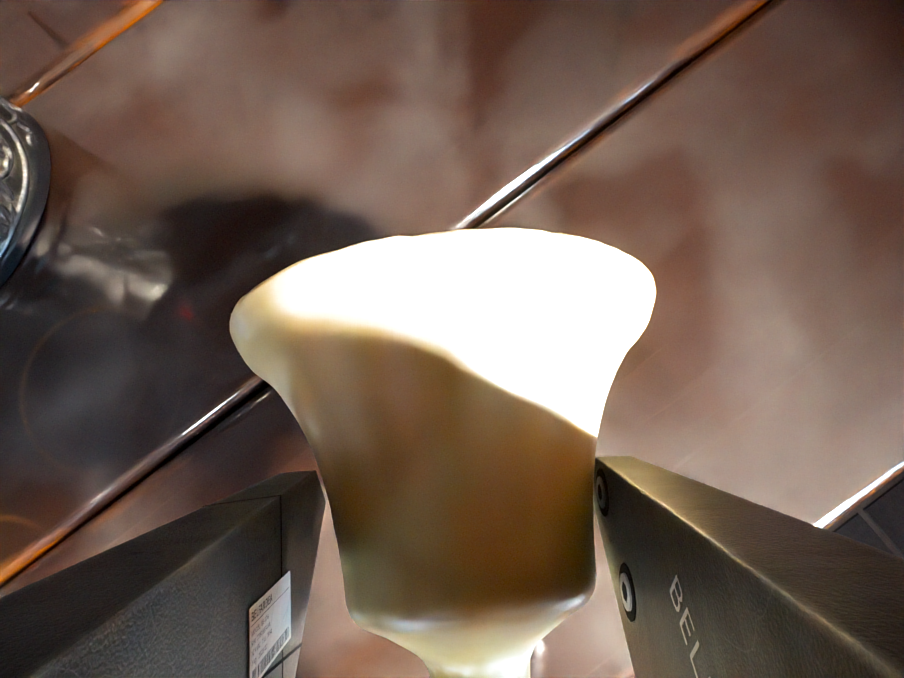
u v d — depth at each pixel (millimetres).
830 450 180
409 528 87
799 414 183
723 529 61
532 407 89
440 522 86
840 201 190
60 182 215
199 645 60
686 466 183
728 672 55
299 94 212
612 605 180
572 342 91
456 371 86
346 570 96
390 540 88
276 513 85
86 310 208
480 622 83
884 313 184
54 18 225
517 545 86
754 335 187
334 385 91
